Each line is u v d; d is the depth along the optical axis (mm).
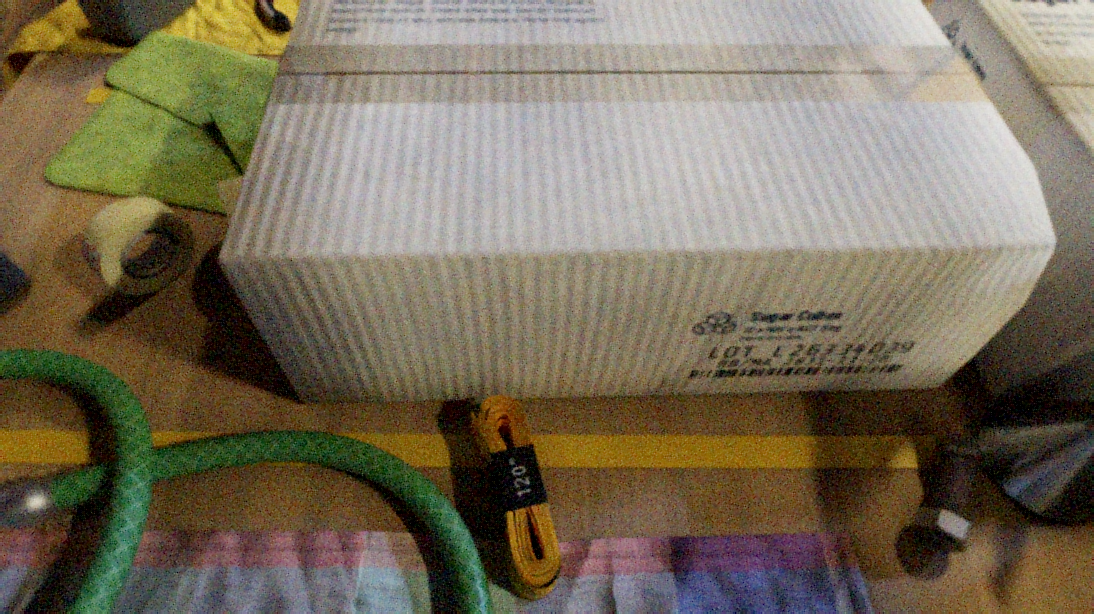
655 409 351
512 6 352
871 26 350
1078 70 332
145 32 522
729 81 318
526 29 339
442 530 295
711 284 269
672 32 341
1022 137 334
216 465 316
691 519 317
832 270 265
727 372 332
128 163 449
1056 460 309
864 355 324
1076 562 309
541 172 277
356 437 337
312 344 296
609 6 354
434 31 336
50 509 298
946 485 312
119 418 307
